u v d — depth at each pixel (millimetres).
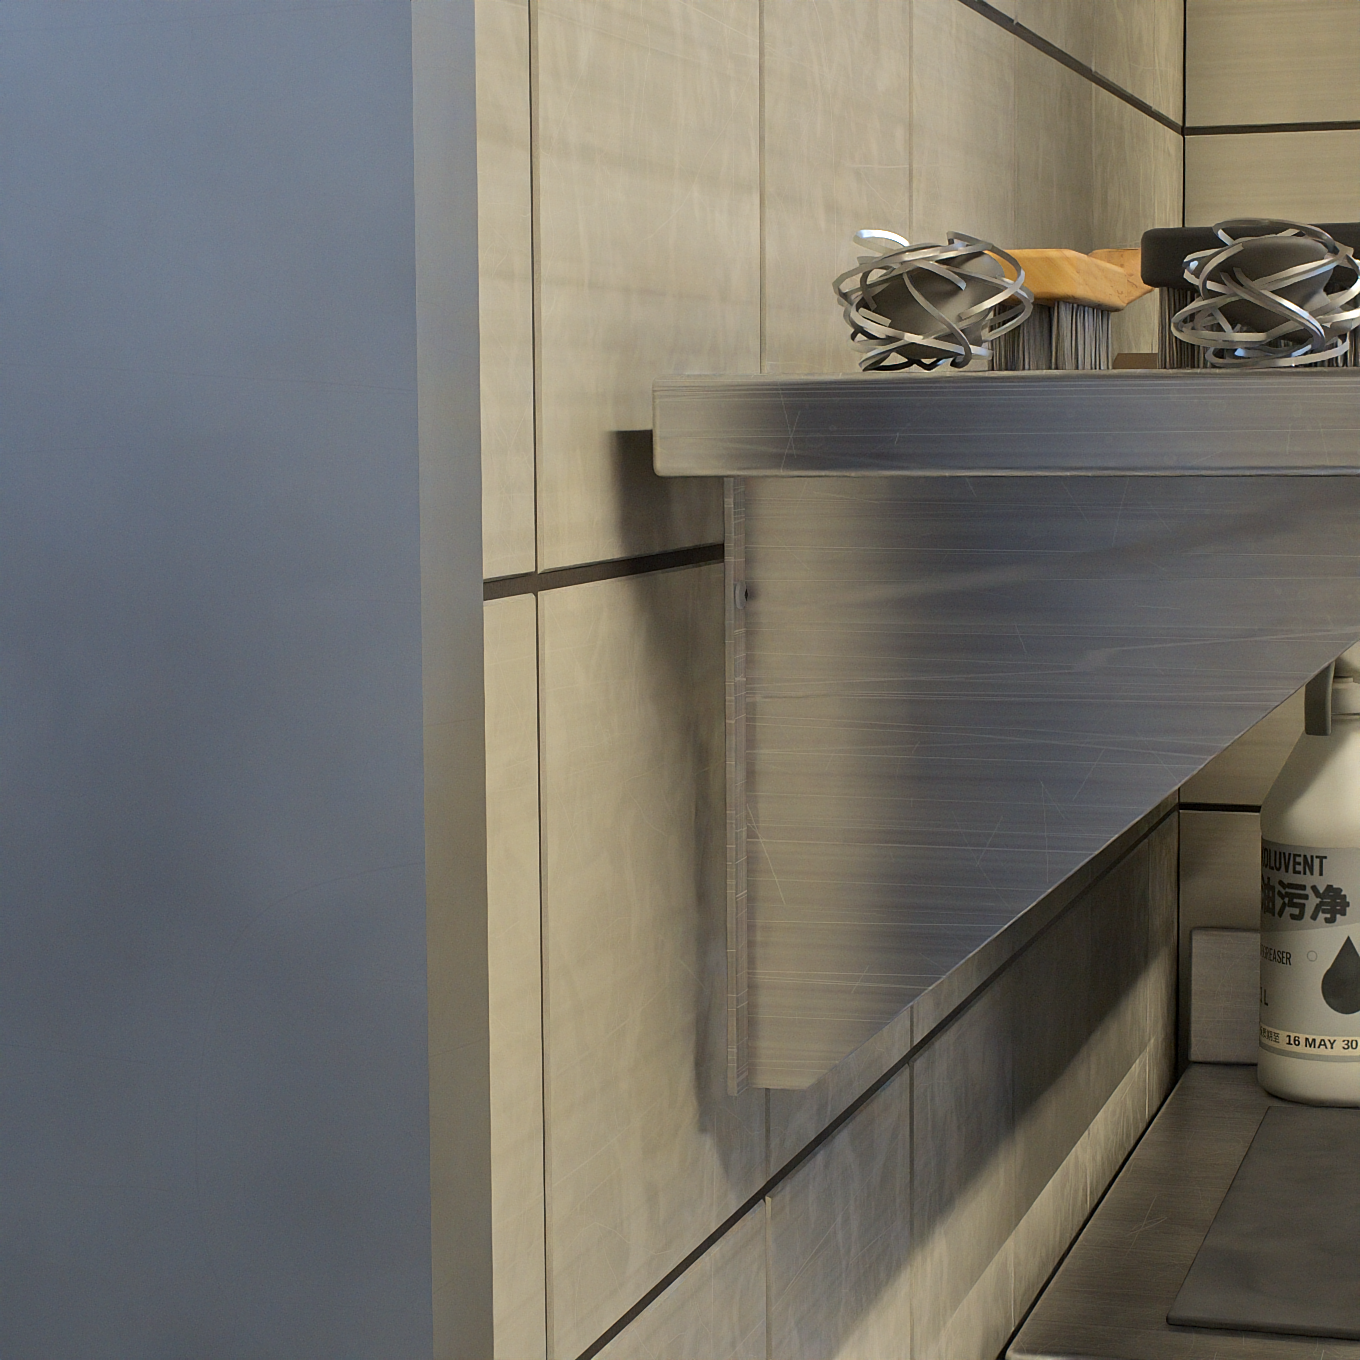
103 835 668
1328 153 1741
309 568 647
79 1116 676
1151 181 1649
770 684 836
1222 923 1801
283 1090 660
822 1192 995
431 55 639
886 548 823
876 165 1038
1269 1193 1474
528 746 715
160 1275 674
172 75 646
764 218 904
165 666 659
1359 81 1733
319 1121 658
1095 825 813
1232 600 796
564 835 741
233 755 656
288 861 655
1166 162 1702
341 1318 661
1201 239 824
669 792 824
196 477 653
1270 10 1744
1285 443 713
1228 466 717
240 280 646
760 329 907
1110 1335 1268
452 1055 663
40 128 656
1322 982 1663
